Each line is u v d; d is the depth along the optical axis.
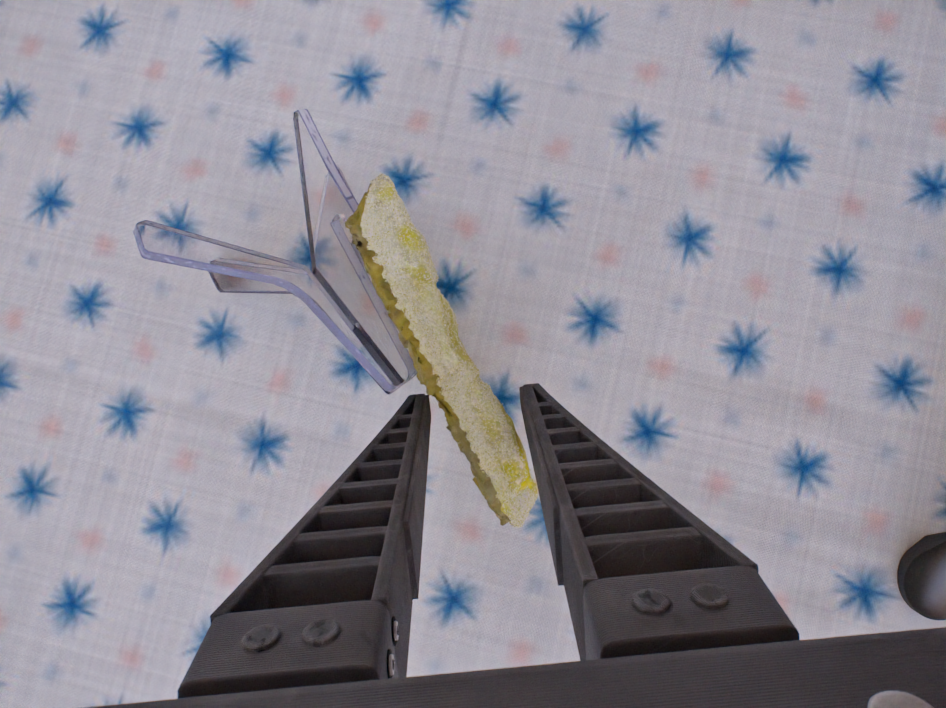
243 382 0.210
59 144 0.223
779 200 0.206
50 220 0.220
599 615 0.086
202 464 0.208
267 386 0.210
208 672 0.082
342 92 0.219
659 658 0.072
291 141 0.218
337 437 0.207
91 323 0.216
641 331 0.204
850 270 0.202
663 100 0.211
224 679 0.081
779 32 0.211
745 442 0.199
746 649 0.073
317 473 0.206
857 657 0.070
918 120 0.206
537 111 0.214
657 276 0.206
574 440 0.148
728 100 0.210
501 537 0.200
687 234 0.206
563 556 0.115
